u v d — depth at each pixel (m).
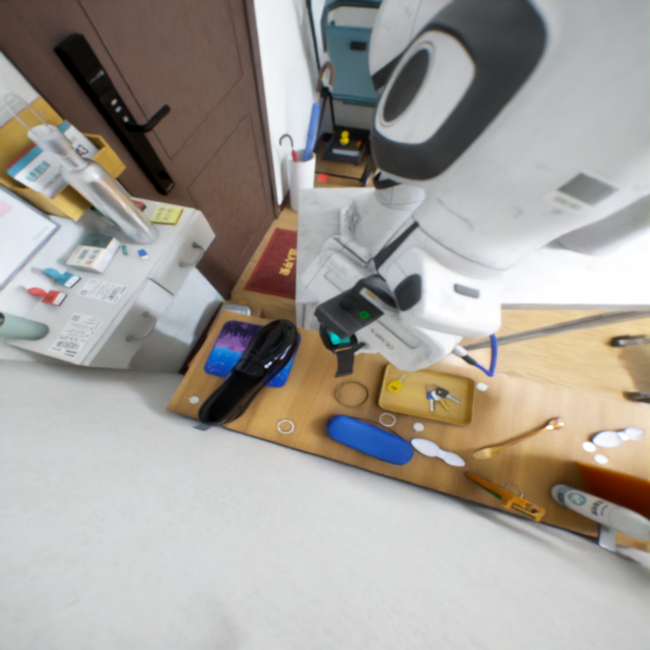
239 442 0.403
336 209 0.603
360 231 0.504
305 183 1.556
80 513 0.161
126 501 0.184
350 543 0.206
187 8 0.625
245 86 0.938
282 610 0.130
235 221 1.274
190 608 0.119
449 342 0.203
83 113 0.506
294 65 1.200
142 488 0.206
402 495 0.357
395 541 0.228
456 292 0.144
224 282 1.438
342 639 0.123
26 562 0.120
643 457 0.402
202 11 0.664
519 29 0.092
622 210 0.453
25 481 0.177
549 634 0.164
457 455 0.412
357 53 1.165
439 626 0.147
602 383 1.330
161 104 0.662
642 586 0.270
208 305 1.369
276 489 0.269
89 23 0.468
